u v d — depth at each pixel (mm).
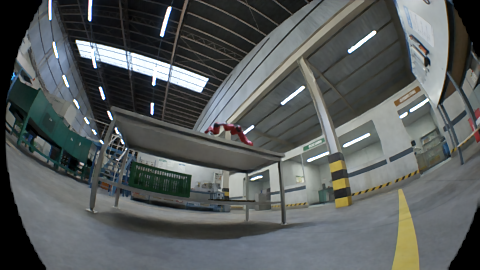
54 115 1179
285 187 6389
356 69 5322
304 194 5383
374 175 3233
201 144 1327
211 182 5691
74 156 2242
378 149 5971
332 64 5379
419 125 3840
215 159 1867
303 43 4695
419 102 2952
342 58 4909
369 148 6497
